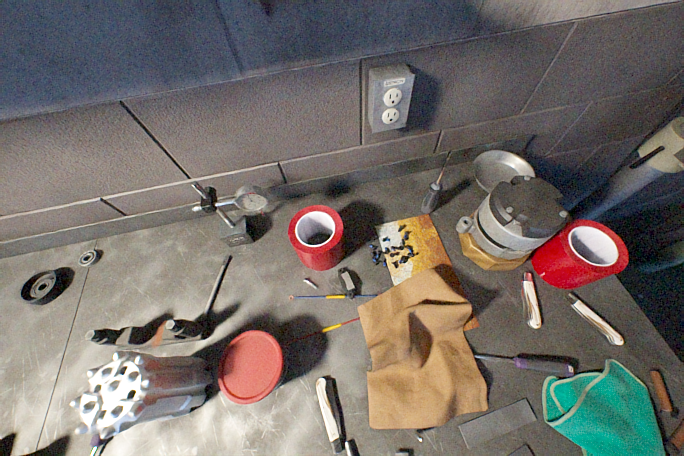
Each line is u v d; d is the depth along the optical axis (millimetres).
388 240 614
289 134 542
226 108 464
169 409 402
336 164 648
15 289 608
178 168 553
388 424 445
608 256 496
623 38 520
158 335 521
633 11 479
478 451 429
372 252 604
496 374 481
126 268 621
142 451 450
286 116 504
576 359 487
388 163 665
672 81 658
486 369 485
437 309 469
